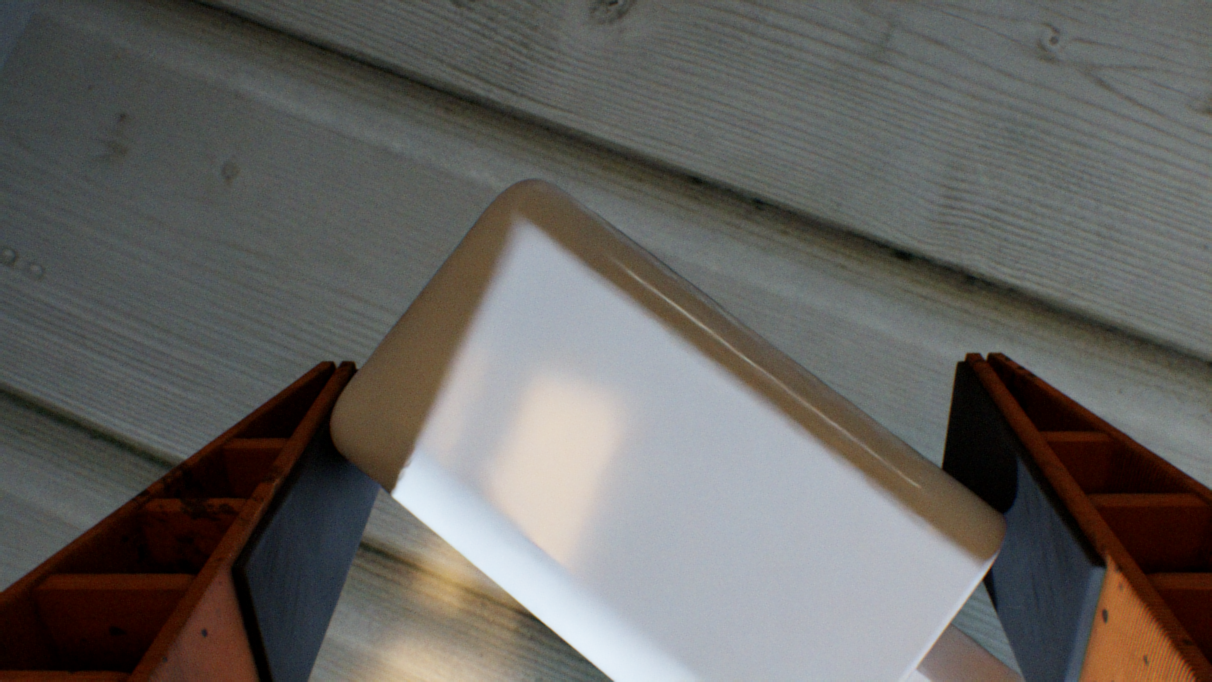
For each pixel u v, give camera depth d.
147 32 0.277
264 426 0.108
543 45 0.269
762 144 0.259
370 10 0.274
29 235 0.266
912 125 0.257
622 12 0.269
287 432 0.112
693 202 0.256
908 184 0.254
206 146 0.269
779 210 0.254
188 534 0.092
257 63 0.273
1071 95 0.256
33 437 0.254
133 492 0.249
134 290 0.261
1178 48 0.257
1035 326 0.244
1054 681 0.088
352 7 0.275
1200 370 0.239
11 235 0.267
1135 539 0.088
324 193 0.263
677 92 0.263
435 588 0.239
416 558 0.241
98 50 0.277
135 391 0.255
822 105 0.260
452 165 0.263
